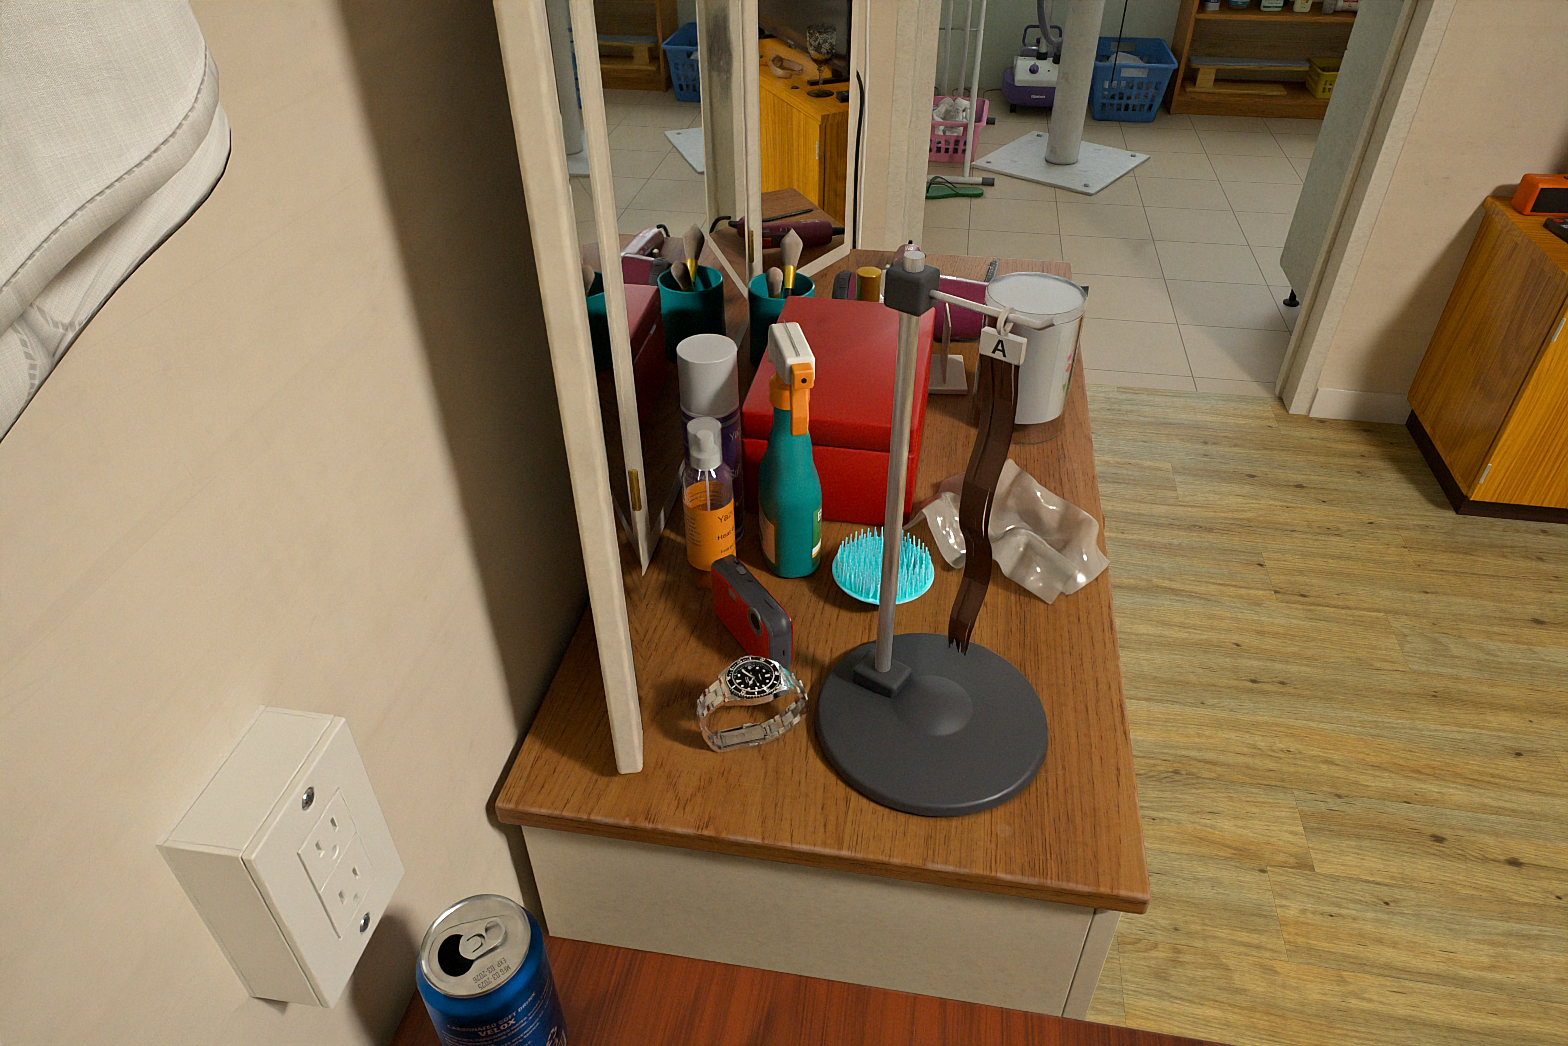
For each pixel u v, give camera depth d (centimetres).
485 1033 52.1
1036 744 75.1
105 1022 39.7
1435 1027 135.9
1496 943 145.2
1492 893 151.3
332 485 51.0
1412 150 214.7
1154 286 312.1
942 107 397.9
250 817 42.2
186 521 41.2
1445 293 231.2
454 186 60.4
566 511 84.6
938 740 74.5
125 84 21.7
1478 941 145.4
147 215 26.1
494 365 68.2
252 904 43.0
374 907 50.9
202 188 27.0
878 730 75.5
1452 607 199.5
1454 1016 137.1
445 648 65.1
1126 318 295.6
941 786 72.0
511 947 52.7
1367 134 221.3
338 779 46.4
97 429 36.4
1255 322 293.3
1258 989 139.8
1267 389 264.1
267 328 44.9
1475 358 217.4
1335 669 186.5
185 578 41.4
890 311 107.6
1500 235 212.7
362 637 55.1
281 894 43.0
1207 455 240.6
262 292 44.4
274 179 44.5
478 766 72.0
